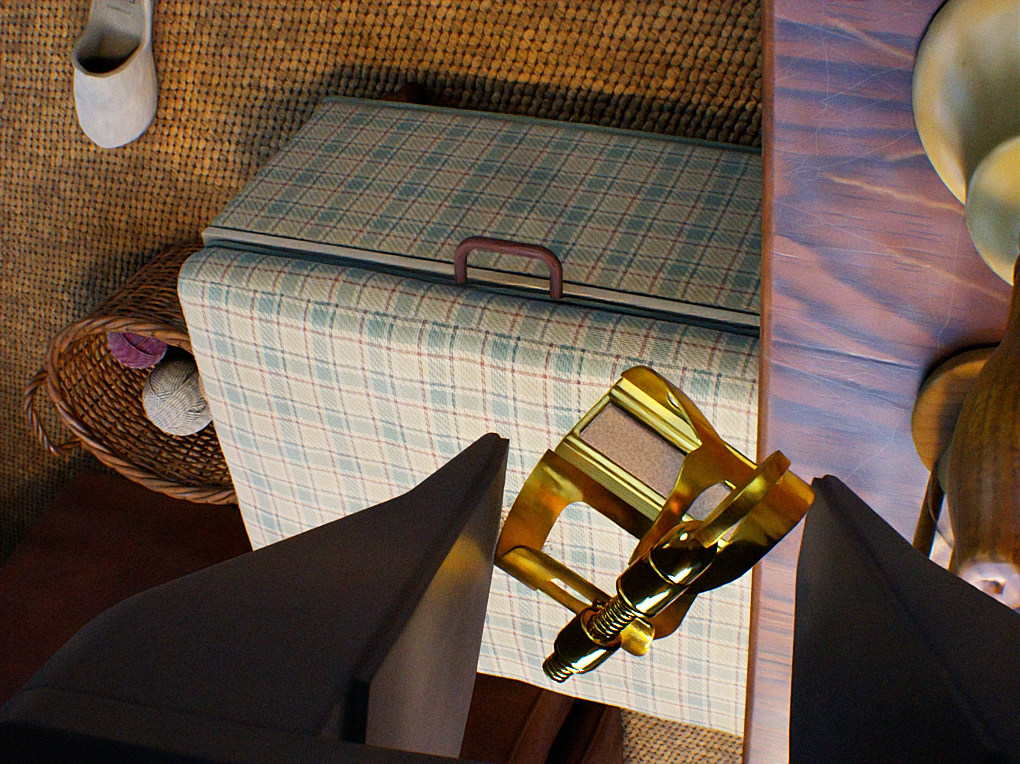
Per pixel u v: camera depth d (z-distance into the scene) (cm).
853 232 37.2
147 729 7.6
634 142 126.4
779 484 14.3
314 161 129.0
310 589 10.2
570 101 139.9
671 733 202.3
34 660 176.3
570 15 133.4
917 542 37.5
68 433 213.4
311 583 10.3
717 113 134.2
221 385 122.6
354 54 146.2
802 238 38.0
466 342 108.7
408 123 132.8
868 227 36.9
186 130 162.4
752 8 125.4
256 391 120.7
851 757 11.9
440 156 127.4
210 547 190.2
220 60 153.6
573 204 119.4
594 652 13.5
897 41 33.1
